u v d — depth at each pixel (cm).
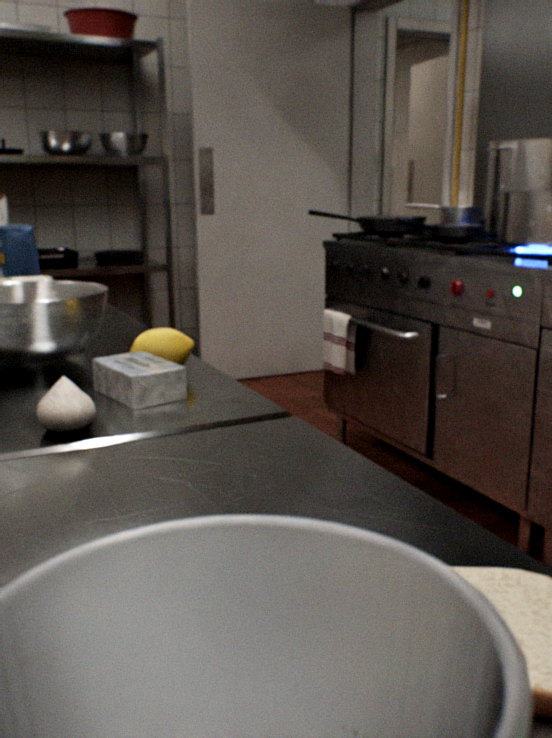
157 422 69.4
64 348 88.9
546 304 197.5
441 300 237.5
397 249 255.9
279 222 414.4
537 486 207.9
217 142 391.1
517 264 204.5
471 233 247.5
